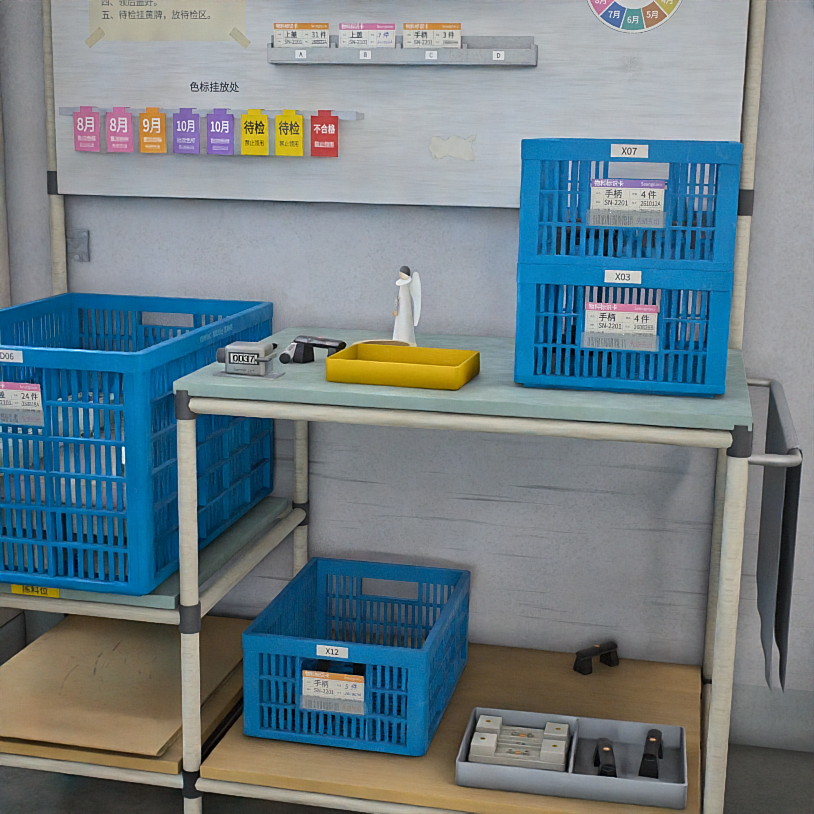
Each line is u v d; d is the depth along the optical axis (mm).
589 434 1800
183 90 2409
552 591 2492
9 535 2007
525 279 1876
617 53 2231
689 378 1862
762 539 2172
